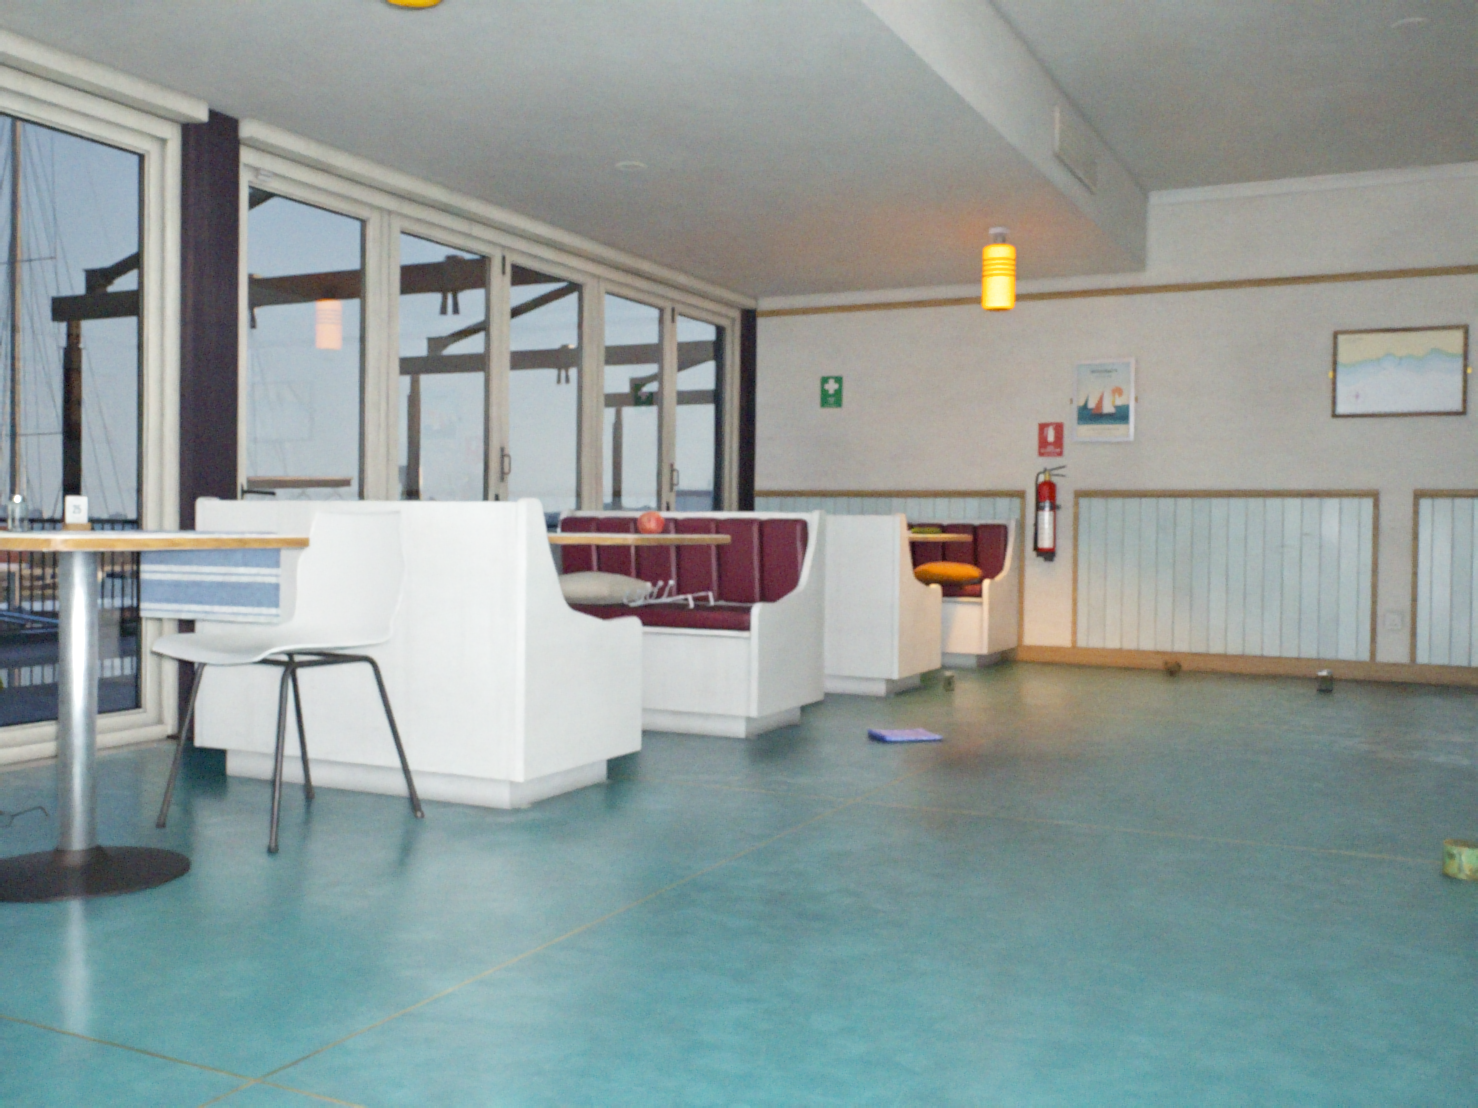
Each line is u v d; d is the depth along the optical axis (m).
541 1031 2.115
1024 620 8.162
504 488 6.730
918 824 3.629
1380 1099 1.899
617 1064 1.989
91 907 2.760
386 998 2.253
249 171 5.239
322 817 3.625
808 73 4.496
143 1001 2.225
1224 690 6.795
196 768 4.318
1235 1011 2.241
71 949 2.489
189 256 4.904
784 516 5.553
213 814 3.646
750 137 5.243
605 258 7.298
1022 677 7.280
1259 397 7.575
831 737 5.116
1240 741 5.141
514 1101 1.857
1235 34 5.297
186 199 4.901
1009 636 7.992
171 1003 2.218
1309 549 7.464
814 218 6.604
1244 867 3.206
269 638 3.679
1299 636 7.497
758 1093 1.894
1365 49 5.443
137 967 2.394
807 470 8.767
